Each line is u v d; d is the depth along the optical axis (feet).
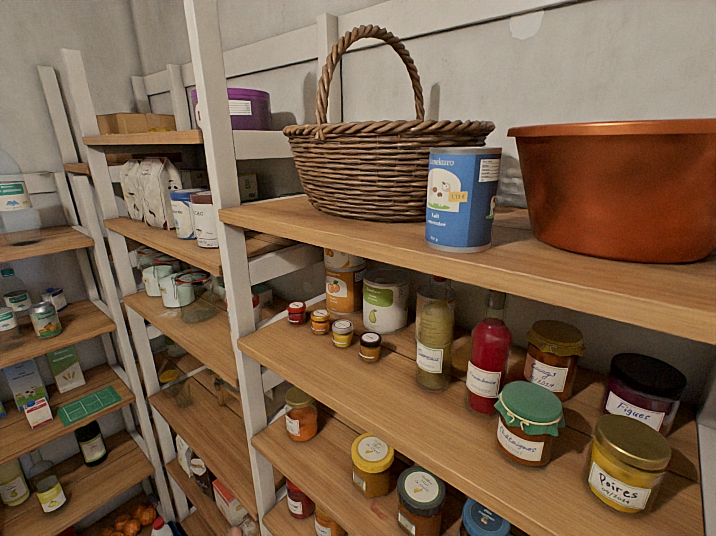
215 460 3.699
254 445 2.749
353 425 2.881
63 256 4.641
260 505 3.072
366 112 2.680
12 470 4.351
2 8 3.801
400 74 2.422
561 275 1.050
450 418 1.751
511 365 2.157
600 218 1.120
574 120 1.855
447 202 1.235
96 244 3.934
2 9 3.802
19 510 4.424
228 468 3.606
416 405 1.839
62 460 5.126
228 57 3.509
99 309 4.588
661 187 0.994
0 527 4.230
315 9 2.738
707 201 0.992
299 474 2.461
